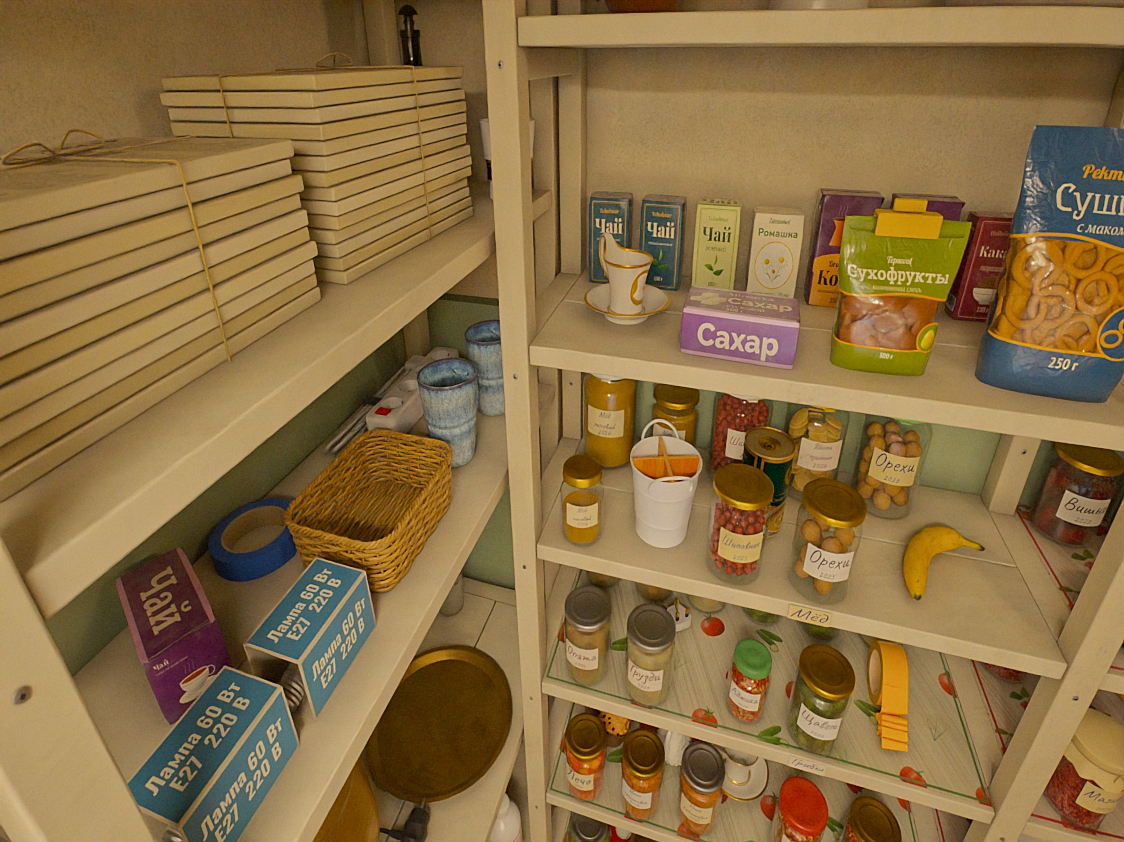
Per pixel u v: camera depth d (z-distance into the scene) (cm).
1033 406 61.5
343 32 88.3
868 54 78.5
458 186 75.7
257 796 47.2
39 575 25.7
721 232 86.2
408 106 62.5
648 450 91.6
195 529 71.2
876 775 86.8
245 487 78.5
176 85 54.8
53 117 51.7
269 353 43.8
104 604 60.8
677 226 87.8
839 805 111.6
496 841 116.7
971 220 77.5
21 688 24.9
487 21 61.2
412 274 58.9
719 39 55.7
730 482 79.8
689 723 94.4
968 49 75.0
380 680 57.5
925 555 80.9
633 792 106.9
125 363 34.8
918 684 99.2
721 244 86.9
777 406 102.3
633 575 85.4
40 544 26.7
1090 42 47.4
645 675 93.4
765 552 86.8
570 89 88.4
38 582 25.7
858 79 80.0
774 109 84.6
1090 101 73.1
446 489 77.2
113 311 33.9
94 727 28.4
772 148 86.7
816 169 86.0
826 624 78.1
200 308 39.5
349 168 54.8
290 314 49.2
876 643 96.5
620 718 120.6
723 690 99.1
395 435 80.8
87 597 59.0
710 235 86.9
